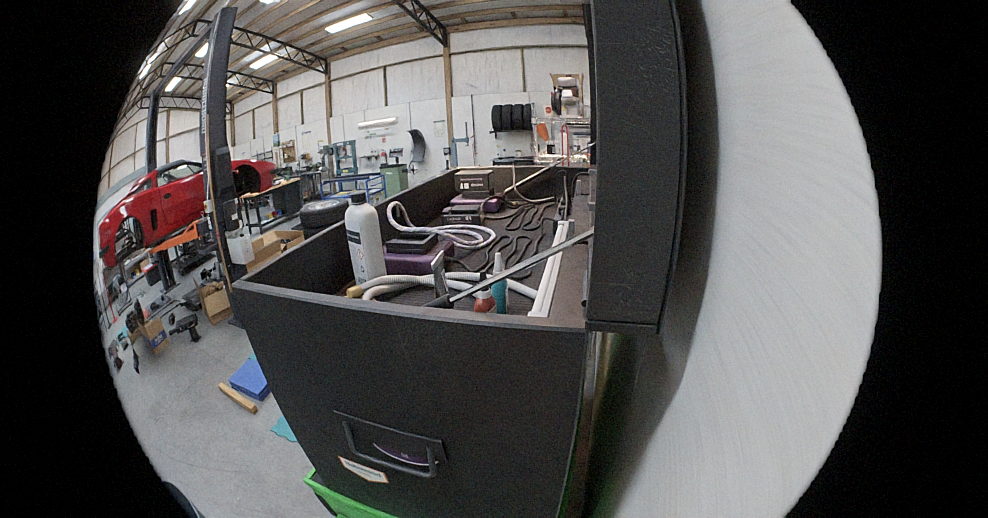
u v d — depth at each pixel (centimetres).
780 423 11.2
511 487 44.5
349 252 77.5
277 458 176.7
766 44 11.6
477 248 91.9
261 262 415.9
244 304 46.4
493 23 734.7
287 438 195.6
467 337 36.2
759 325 17.1
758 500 9.4
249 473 155.6
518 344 35.0
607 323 31.8
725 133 23.1
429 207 117.7
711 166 27.8
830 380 7.2
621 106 25.1
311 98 935.5
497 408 38.8
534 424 38.4
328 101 913.3
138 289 433.3
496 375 37.1
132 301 377.7
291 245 550.2
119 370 177.8
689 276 36.0
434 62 817.9
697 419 25.9
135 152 553.1
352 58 860.0
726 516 12.4
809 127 9.7
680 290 39.7
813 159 10.0
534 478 42.5
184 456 138.5
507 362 36.1
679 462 27.3
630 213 27.9
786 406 11.2
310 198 1045.0
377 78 867.7
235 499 127.3
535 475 42.1
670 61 22.4
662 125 24.6
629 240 28.7
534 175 132.6
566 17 686.4
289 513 135.1
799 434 8.5
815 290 10.5
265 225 714.7
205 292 357.8
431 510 53.9
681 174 25.6
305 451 59.4
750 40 13.7
